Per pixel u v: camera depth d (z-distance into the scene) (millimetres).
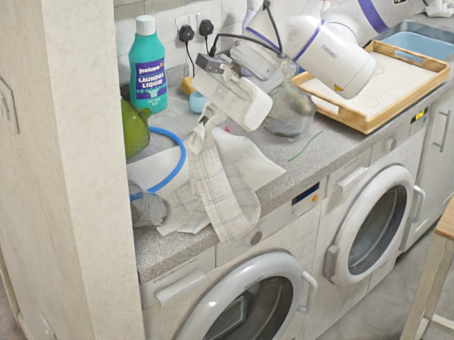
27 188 891
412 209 1727
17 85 775
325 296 1469
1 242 1423
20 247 1142
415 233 1808
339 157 1184
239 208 956
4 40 788
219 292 1044
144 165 1173
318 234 1317
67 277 811
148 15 1387
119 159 723
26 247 1070
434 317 1439
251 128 862
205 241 935
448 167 1877
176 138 1269
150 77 1383
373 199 1391
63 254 789
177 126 1352
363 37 1019
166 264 880
